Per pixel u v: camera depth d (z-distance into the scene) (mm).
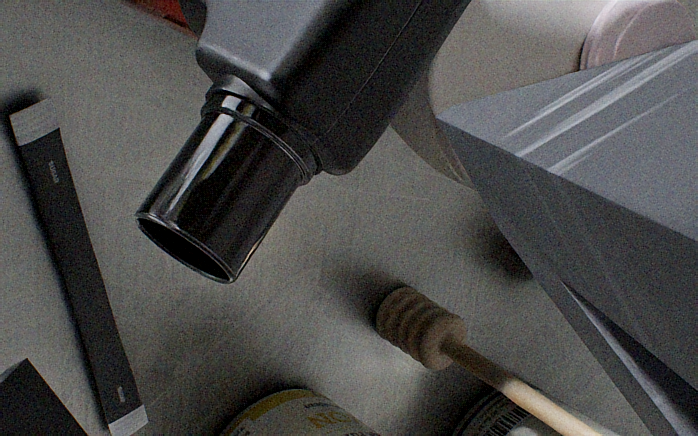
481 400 471
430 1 197
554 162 52
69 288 333
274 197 188
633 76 59
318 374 413
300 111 185
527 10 275
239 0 198
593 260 54
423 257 425
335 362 416
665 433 66
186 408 382
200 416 387
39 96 312
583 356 508
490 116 72
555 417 369
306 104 185
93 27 315
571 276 65
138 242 348
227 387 389
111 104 326
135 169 338
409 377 443
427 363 406
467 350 399
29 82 309
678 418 62
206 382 383
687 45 59
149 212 184
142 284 354
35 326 336
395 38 193
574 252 58
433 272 431
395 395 442
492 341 466
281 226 379
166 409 377
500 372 388
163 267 356
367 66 190
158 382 371
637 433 558
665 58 59
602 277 55
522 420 457
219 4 200
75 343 347
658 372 64
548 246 67
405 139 298
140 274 352
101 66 320
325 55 185
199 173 184
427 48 199
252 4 196
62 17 308
